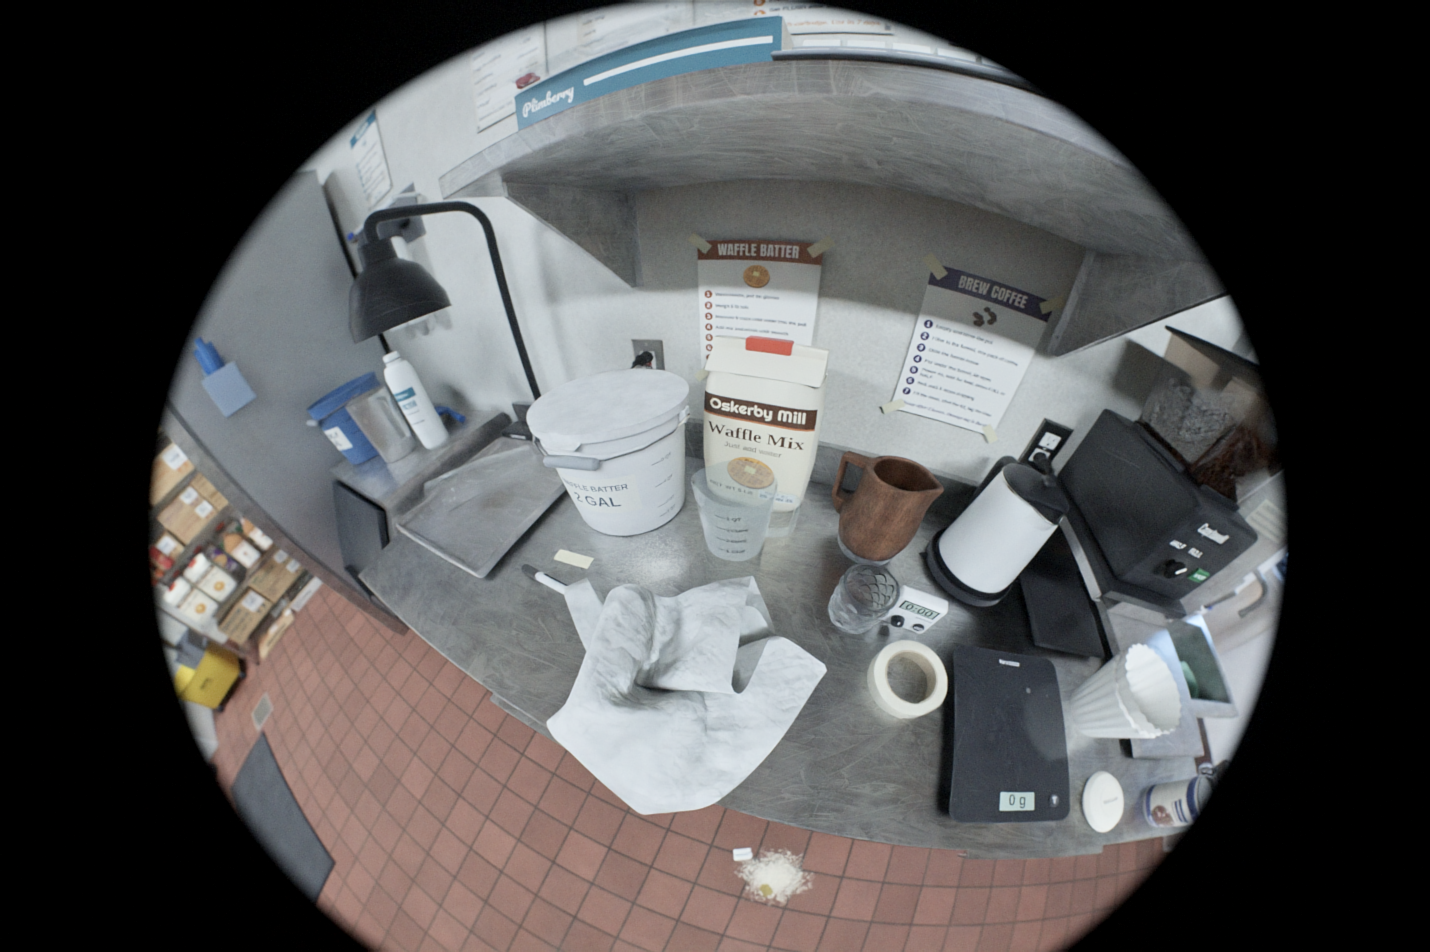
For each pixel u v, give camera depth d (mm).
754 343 418
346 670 1055
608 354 618
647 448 440
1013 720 300
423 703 1030
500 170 163
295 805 503
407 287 273
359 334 267
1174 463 185
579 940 491
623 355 611
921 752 310
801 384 409
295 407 523
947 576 482
